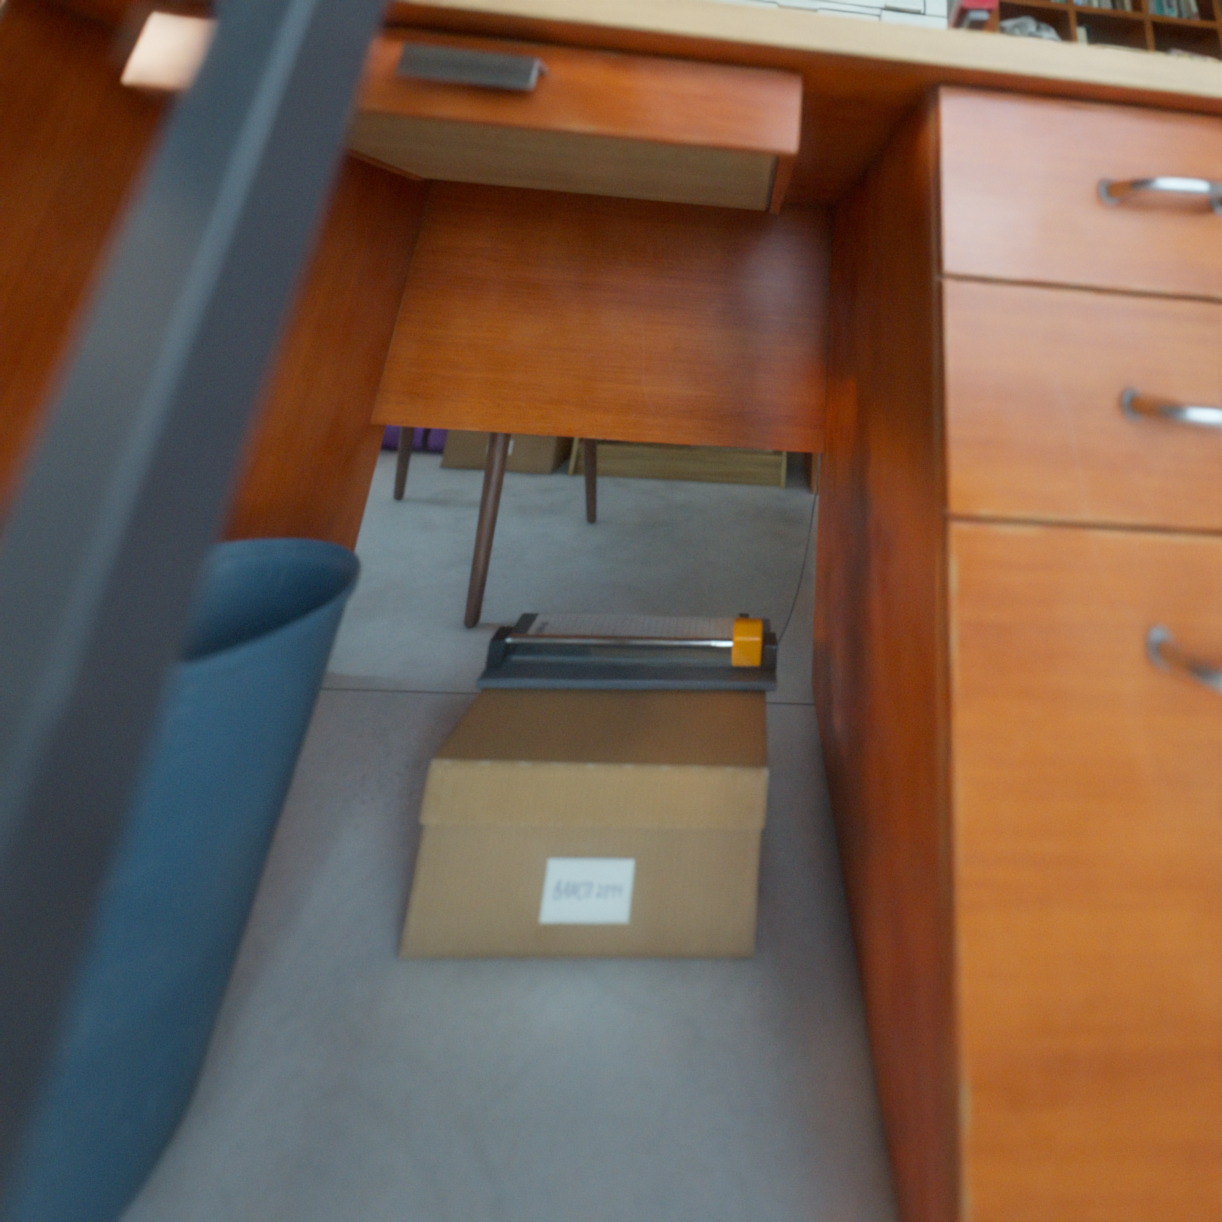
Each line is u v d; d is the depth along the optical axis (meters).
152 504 0.156
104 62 0.514
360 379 0.888
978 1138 0.301
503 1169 0.388
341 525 0.871
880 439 0.586
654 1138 0.408
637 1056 0.452
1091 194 0.468
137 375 0.159
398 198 0.947
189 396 0.165
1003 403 0.412
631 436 0.951
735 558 1.365
